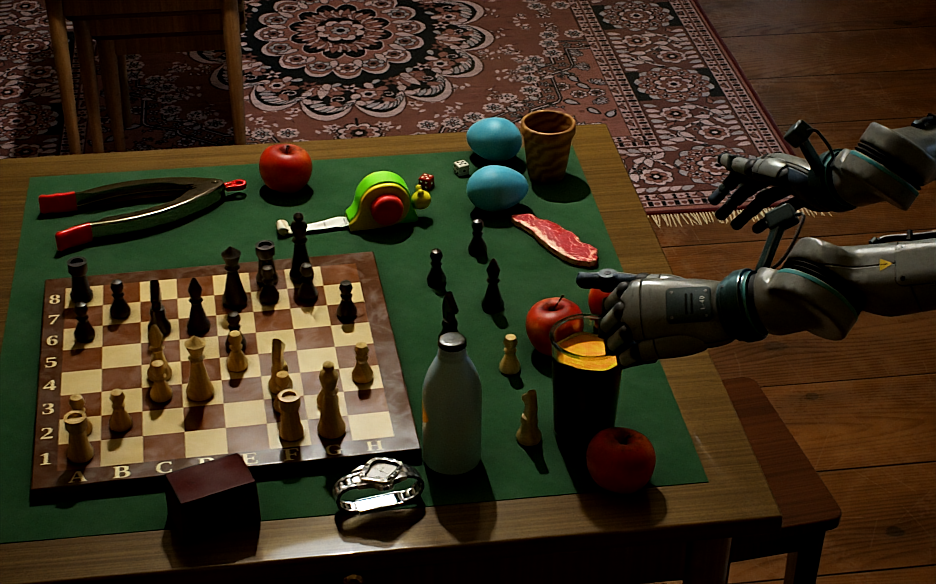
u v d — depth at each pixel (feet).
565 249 6.586
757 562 8.690
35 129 12.617
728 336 4.820
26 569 5.066
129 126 12.651
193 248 6.625
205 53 13.773
